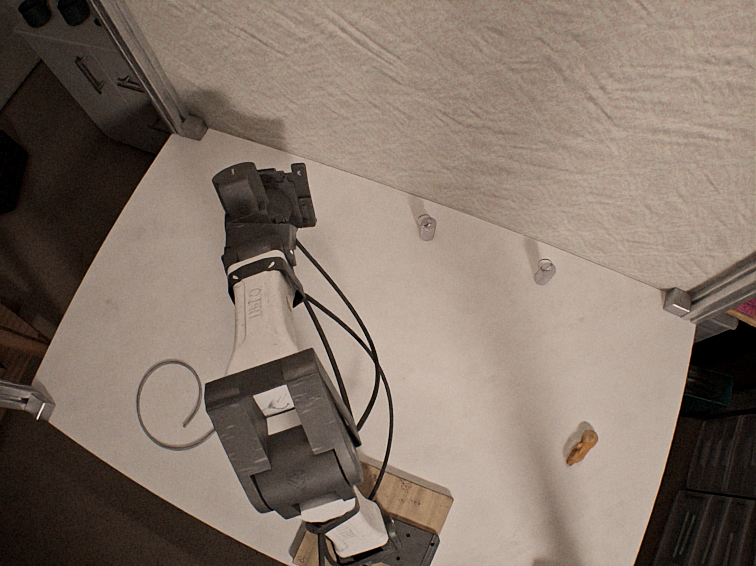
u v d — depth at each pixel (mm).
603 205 650
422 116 645
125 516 1396
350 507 399
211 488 699
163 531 1381
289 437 359
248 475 335
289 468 342
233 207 529
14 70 2035
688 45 356
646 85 426
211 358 772
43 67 2158
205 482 702
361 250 831
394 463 708
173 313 801
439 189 811
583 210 684
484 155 669
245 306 422
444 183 786
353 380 754
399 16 489
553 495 679
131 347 781
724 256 610
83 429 731
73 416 739
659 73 404
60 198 1839
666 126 461
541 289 796
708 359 1481
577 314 779
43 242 1767
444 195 823
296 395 333
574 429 714
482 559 651
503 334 772
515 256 819
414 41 517
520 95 528
